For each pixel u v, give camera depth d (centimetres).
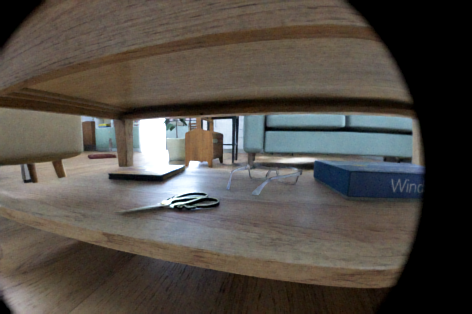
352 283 12.7
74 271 32.0
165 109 63.8
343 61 23.9
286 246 16.1
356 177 27.3
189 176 50.2
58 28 17.8
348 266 12.8
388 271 11.7
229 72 31.1
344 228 18.9
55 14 17.8
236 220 21.9
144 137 412.5
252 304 25.6
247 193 33.3
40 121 60.0
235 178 47.1
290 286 28.6
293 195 31.8
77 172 146.3
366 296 24.2
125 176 45.5
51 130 63.8
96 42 16.6
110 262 35.3
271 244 16.5
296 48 21.7
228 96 48.2
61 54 18.1
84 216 22.9
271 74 31.5
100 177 49.3
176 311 24.6
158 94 45.7
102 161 232.3
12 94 33.1
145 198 30.6
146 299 26.7
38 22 18.8
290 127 140.3
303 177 47.9
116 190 35.8
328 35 12.4
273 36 13.4
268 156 298.0
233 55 24.6
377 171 26.9
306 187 37.2
